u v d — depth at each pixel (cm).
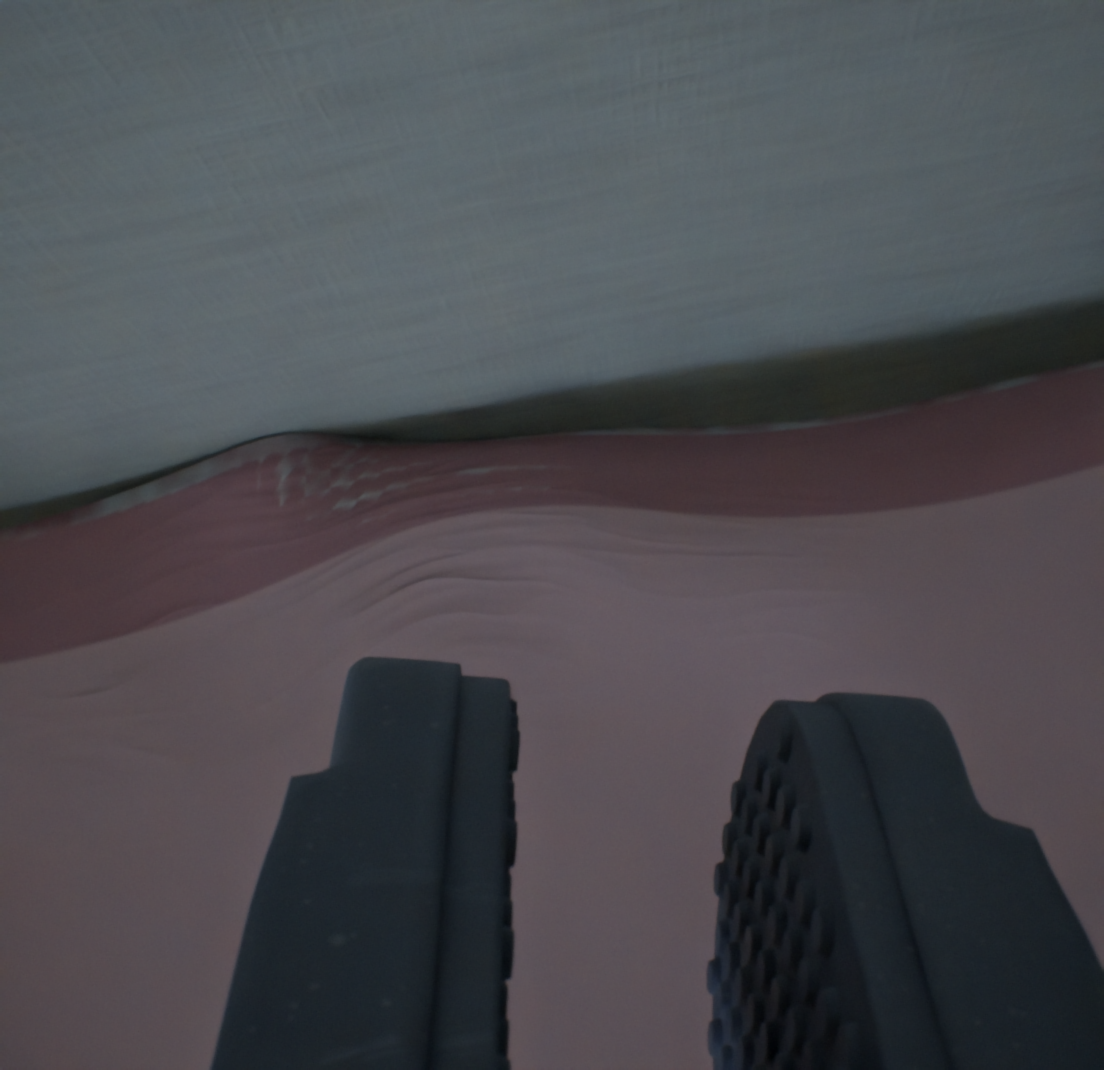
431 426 33.1
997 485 30.0
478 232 23.9
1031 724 29.1
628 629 30.0
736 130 22.1
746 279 28.0
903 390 37.3
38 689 30.6
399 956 7.2
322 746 30.2
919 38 20.5
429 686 9.2
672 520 30.3
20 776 30.3
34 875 30.0
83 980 29.5
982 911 7.9
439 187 22.1
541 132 21.1
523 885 29.2
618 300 27.8
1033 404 31.1
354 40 18.0
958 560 29.6
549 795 29.6
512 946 7.7
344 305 25.7
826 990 8.0
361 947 7.2
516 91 19.9
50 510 33.8
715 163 23.1
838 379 35.4
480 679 9.6
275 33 17.6
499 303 26.9
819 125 22.5
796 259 27.5
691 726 29.6
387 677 9.3
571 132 21.2
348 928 7.3
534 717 30.0
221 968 29.3
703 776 29.4
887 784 8.8
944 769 9.0
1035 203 27.0
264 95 18.8
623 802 29.4
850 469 30.6
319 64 18.4
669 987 28.6
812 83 21.2
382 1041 6.7
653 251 25.9
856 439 31.4
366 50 18.3
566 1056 28.5
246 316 25.4
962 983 7.4
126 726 30.4
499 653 30.3
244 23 17.3
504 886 8.6
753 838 10.2
